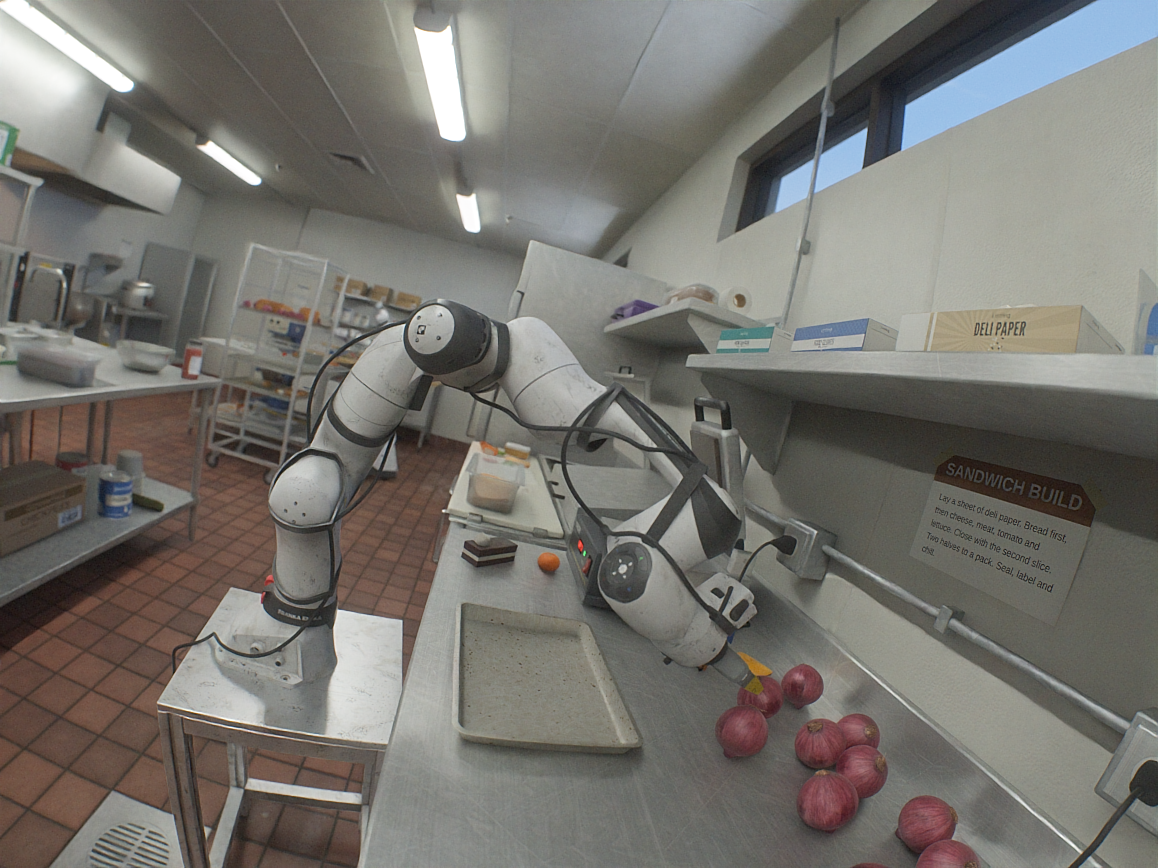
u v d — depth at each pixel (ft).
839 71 4.084
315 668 2.367
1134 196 1.348
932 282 2.676
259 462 10.690
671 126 7.626
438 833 1.186
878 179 3.353
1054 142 1.770
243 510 9.066
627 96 7.019
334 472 2.286
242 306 10.297
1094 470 1.480
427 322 2.013
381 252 20.438
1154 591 1.110
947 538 2.201
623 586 1.665
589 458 8.365
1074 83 1.603
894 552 2.568
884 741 2.020
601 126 8.265
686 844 1.347
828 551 2.993
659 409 7.506
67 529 4.510
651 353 8.089
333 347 20.494
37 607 3.911
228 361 19.858
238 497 9.590
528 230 16.677
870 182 3.455
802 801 1.491
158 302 16.002
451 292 21.183
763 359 2.815
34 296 8.942
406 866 1.033
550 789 1.508
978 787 1.431
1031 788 1.291
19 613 3.658
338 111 9.427
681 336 6.130
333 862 2.979
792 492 3.768
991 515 1.964
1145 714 0.906
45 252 10.539
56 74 6.328
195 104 9.356
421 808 1.264
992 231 2.215
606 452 8.397
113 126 10.092
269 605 2.296
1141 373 0.781
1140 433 1.015
